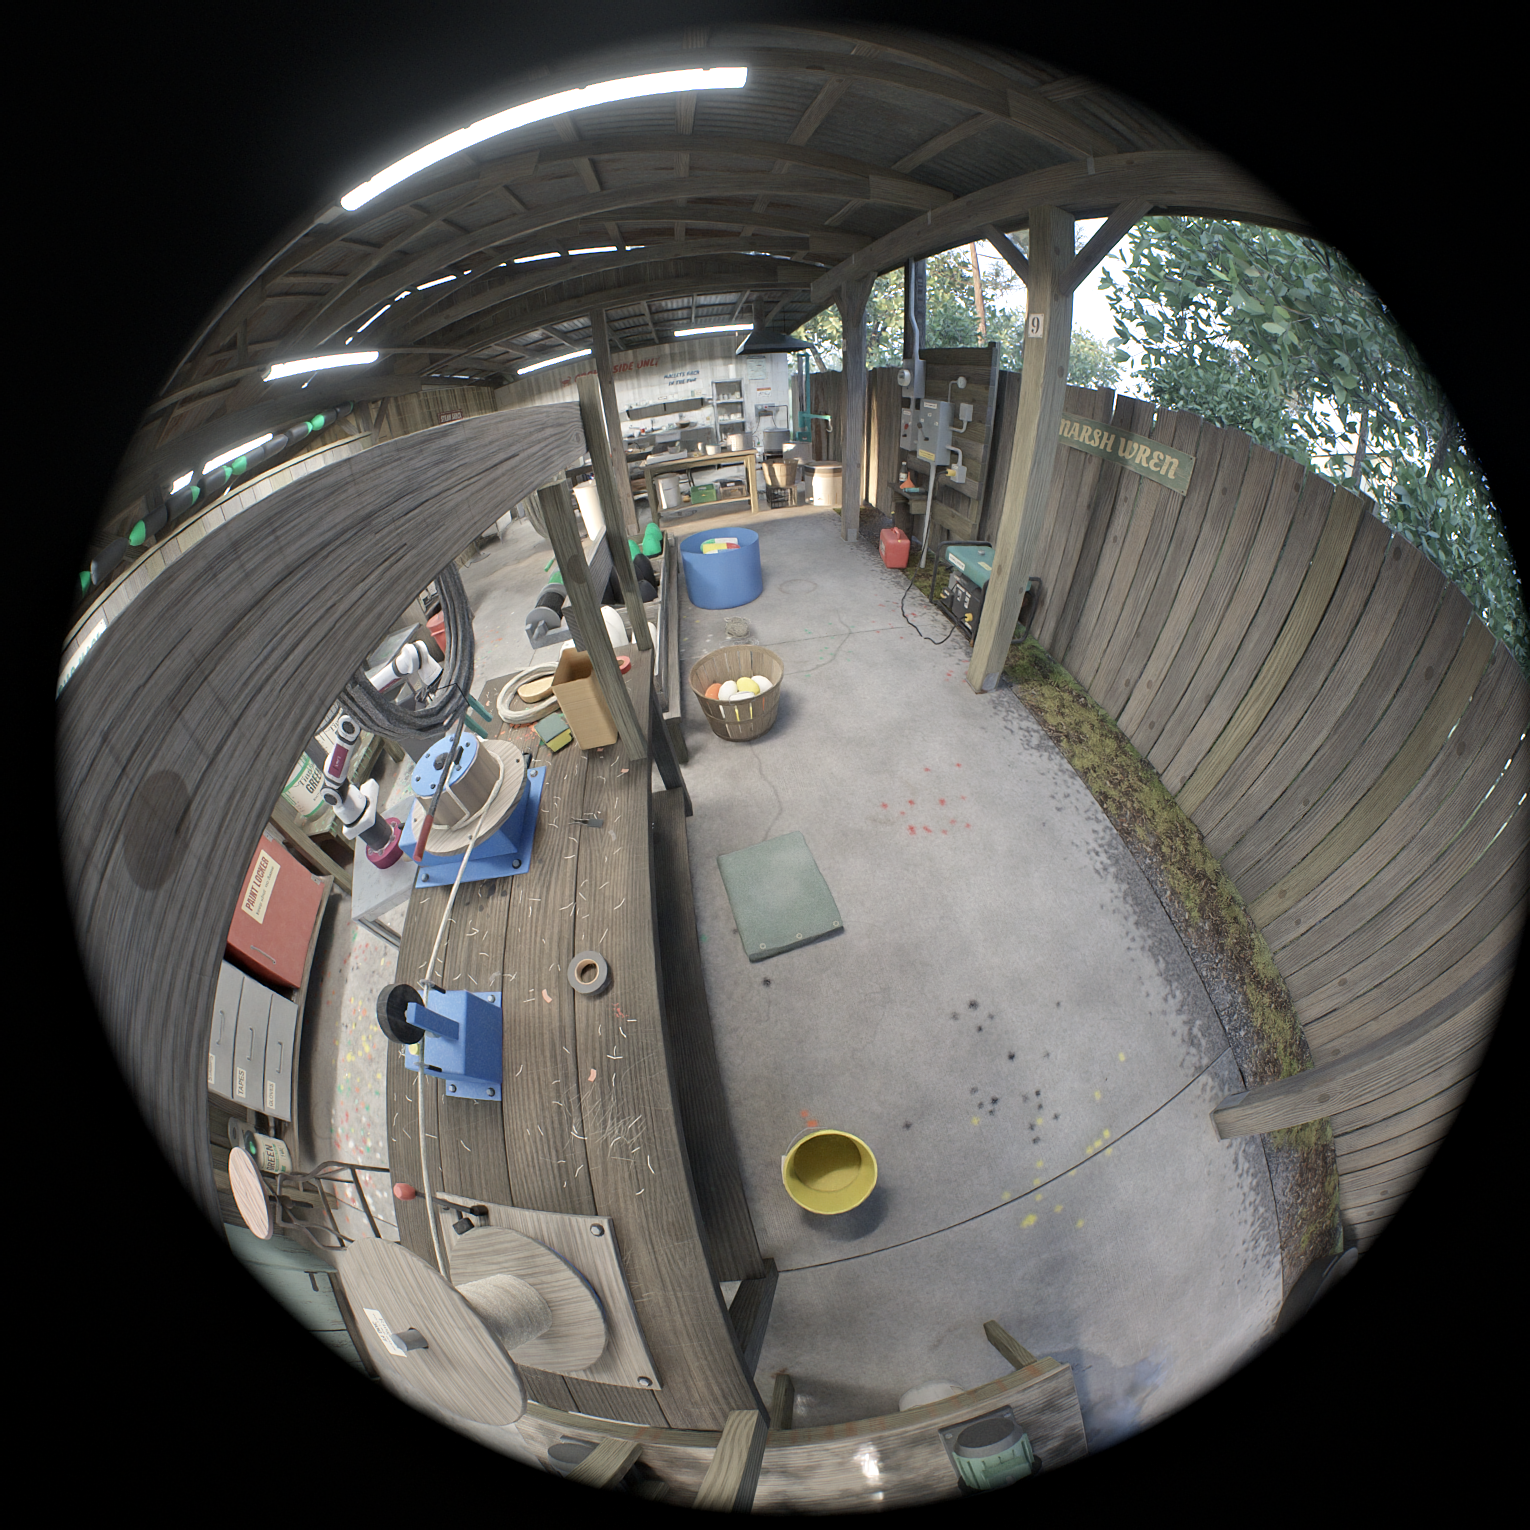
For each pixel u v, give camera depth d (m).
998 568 1.879
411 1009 0.394
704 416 6.664
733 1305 0.471
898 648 2.675
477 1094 0.482
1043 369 1.104
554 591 0.832
